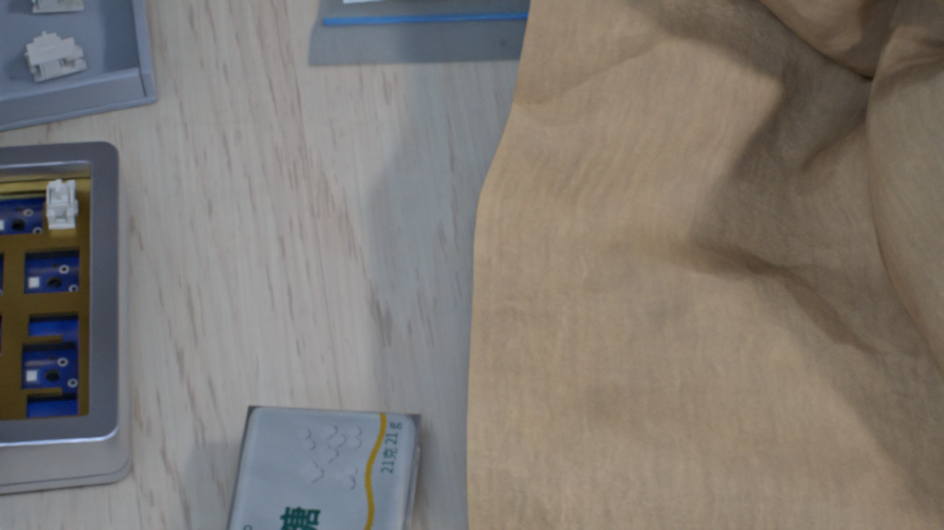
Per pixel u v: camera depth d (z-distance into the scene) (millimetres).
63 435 525
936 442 533
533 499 518
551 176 558
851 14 562
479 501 521
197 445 547
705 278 553
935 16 564
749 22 587
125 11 632
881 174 530
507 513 520
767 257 568
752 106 578
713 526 516
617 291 549
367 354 560
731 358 540
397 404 551
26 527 535
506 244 550
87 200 576
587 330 542
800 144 590
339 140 602
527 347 534
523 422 523
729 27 584
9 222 577
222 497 538
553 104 563
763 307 550
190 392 556
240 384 557
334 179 594
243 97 614
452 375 555
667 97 568
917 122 521
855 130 579
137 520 535
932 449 532
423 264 576
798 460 520
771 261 566
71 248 567
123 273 565
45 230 569
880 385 541
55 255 569
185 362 562
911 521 516
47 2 629
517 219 555
